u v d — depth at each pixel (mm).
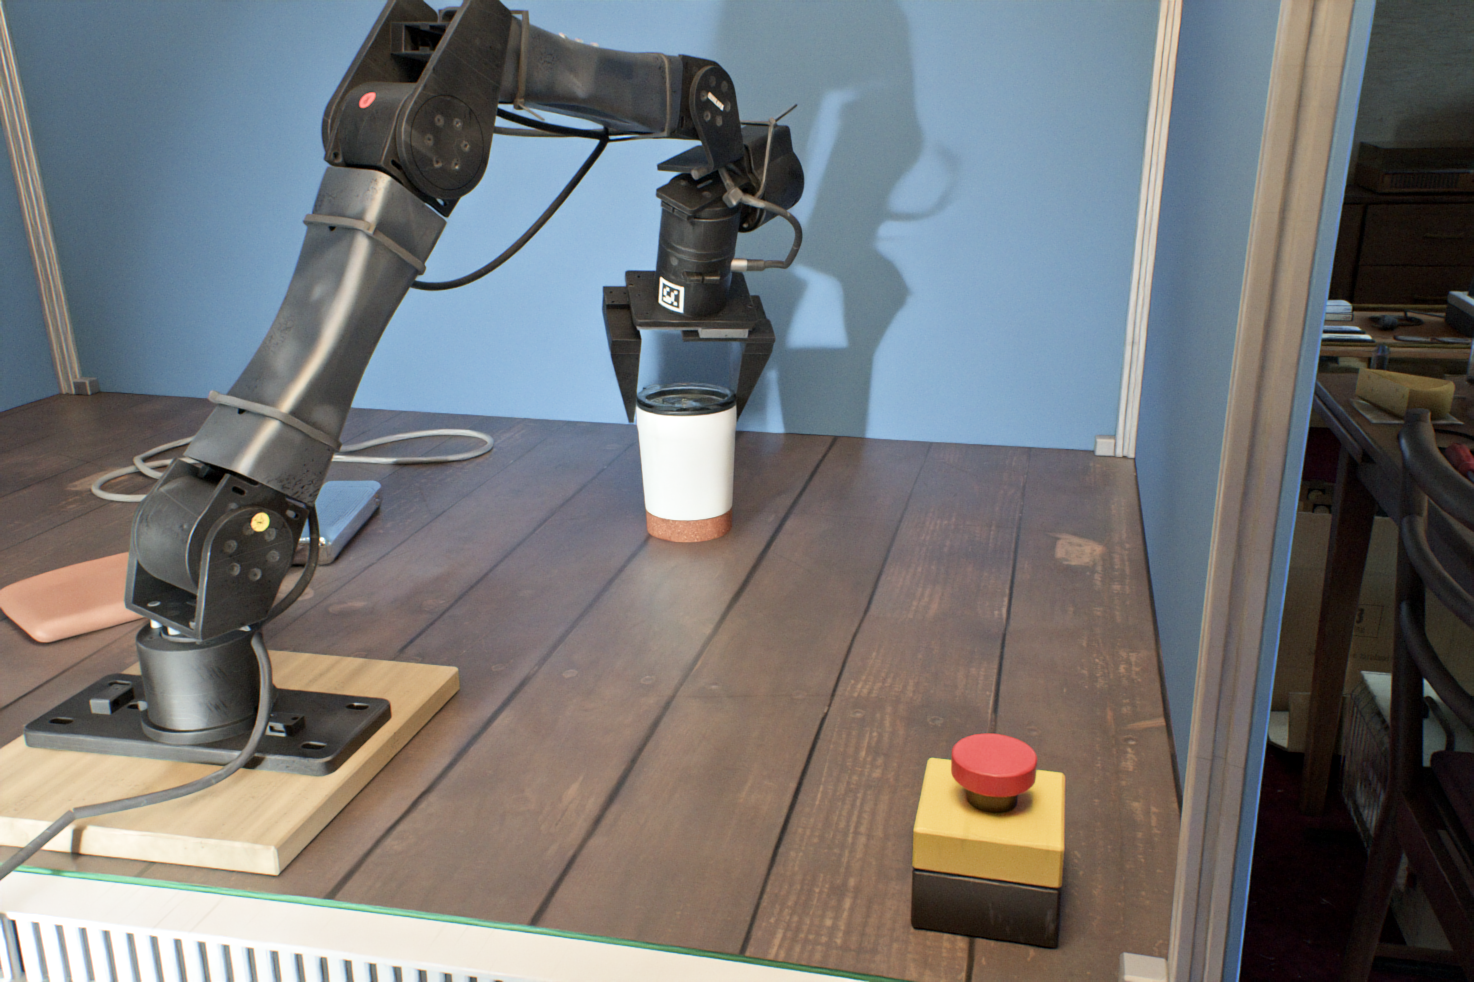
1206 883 554
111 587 983
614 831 708
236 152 1476
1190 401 841
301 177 1469
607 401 1476
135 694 806
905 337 1378
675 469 1097
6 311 1524
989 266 1336
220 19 1430
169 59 1458
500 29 801
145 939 648
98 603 962
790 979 601
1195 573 745
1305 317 470
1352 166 4576
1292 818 2307
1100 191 1291
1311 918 2049
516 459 1352
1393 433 1822
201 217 1511
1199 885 551
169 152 1494
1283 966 1944
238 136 1469
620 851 691
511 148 1406
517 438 1426
